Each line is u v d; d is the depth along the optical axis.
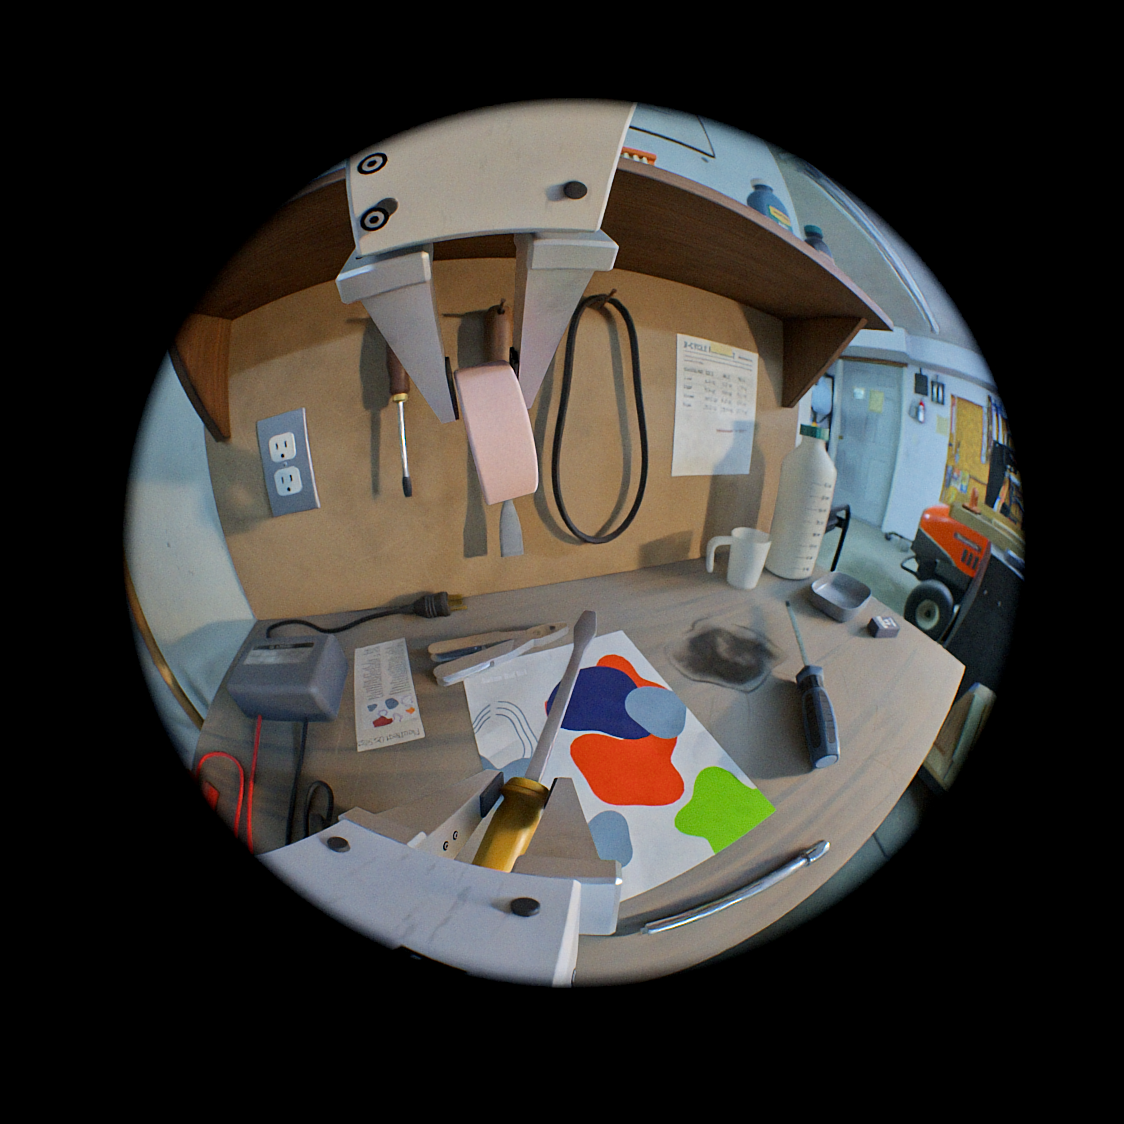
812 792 0.146
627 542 0.442
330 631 0.311
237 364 0.189
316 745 0.179
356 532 0.323
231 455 0.228
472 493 0.352
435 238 0.053
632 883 0.114
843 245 0.867
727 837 0.134
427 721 0.228
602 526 0.420
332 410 0.264
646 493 0.421
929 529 1.162
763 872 0.101
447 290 0.253
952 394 1.418
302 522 0.295
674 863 0.124
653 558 0.467
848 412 3.013
